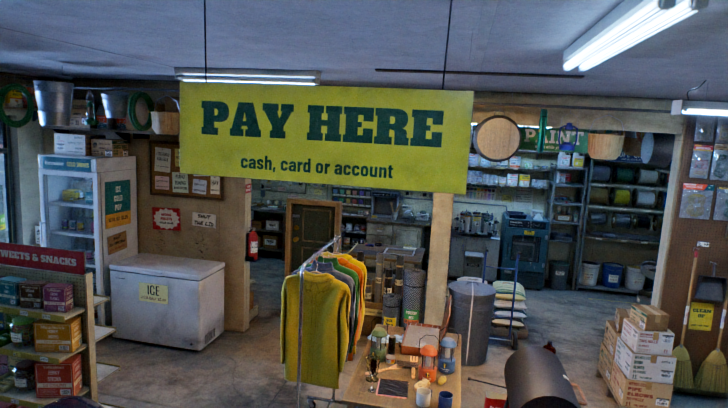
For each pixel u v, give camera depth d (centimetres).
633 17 134.2
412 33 211.7
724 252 436.9
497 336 575.3
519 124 460.3
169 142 534.7
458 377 318.4
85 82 548.4
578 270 761.0
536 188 777.3
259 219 879.7
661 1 115.4
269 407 406.7
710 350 450.7
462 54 259.8
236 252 538.9
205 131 102.8
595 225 770.0
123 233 532.1
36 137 561.7
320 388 441.2
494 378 475.5
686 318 444.0
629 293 767.0
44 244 510.7
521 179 784.5
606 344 471.7
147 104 489.9
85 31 244.4
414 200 843.4
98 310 508.1
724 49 205.3
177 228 549.4
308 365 331.4
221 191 530.0
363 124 95.8
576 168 741.0
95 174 485.9
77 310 314.7
